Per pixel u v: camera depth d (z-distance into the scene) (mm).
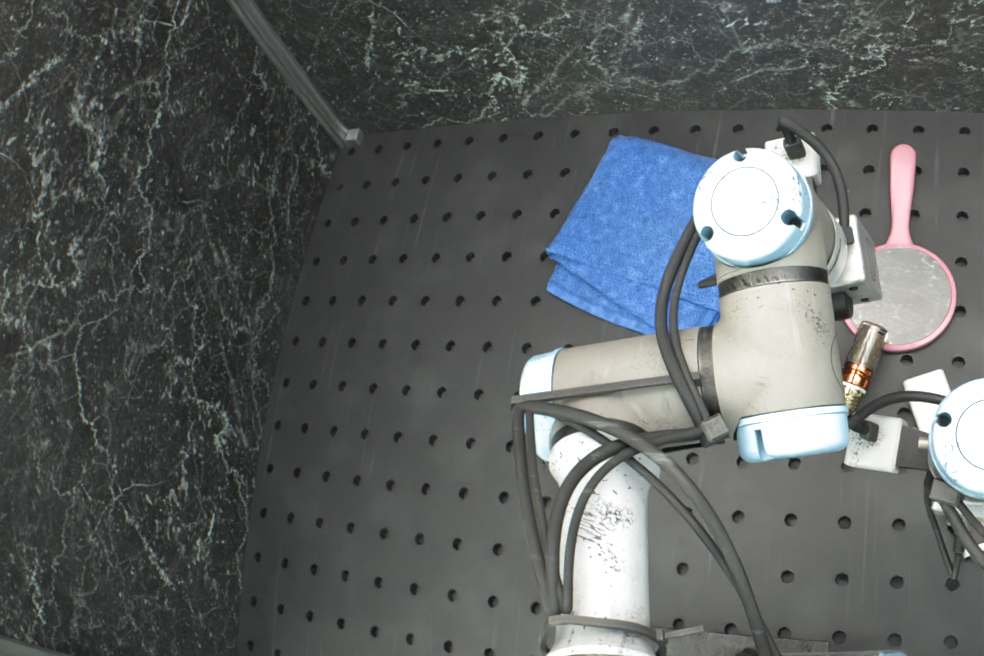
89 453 553
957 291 952
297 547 832
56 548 489
